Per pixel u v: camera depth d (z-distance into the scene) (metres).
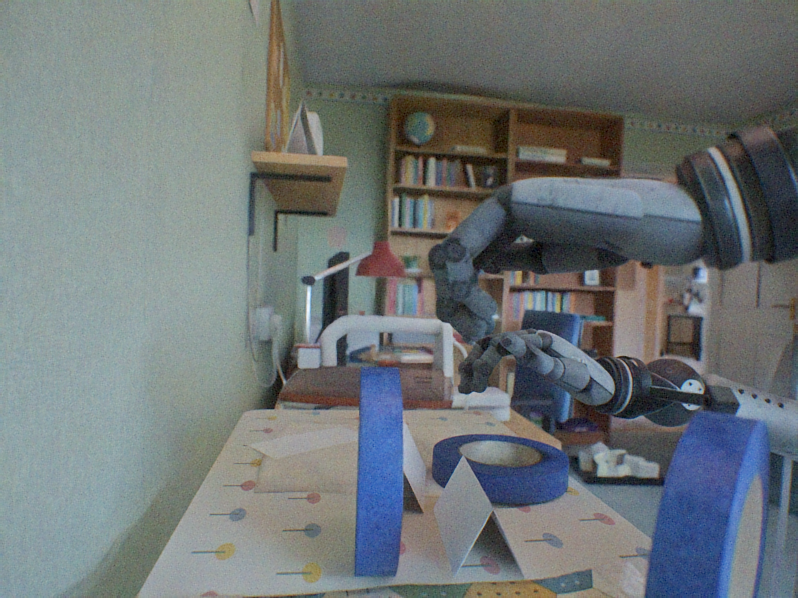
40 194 0.300
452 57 3.097
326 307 1.693
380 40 2.911
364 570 0.297
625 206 0.239
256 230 1.324
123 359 0.443
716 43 2.739
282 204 1.643
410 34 2.827
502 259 0.336
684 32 2.646
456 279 0.274
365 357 2.296
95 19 0.360
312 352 0.846
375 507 0.278
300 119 1.211
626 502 2.650
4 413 0.271
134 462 0.476
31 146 0.288
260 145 1.337
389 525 0.280
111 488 0.421
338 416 0.726
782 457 2.574
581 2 2.424
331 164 1.076
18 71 0.271
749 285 3.676
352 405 0.836
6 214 0.267
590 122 3.691
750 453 0.208
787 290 3.372
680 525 0.190
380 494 0.279
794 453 0.587
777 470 2.599
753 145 0.224
